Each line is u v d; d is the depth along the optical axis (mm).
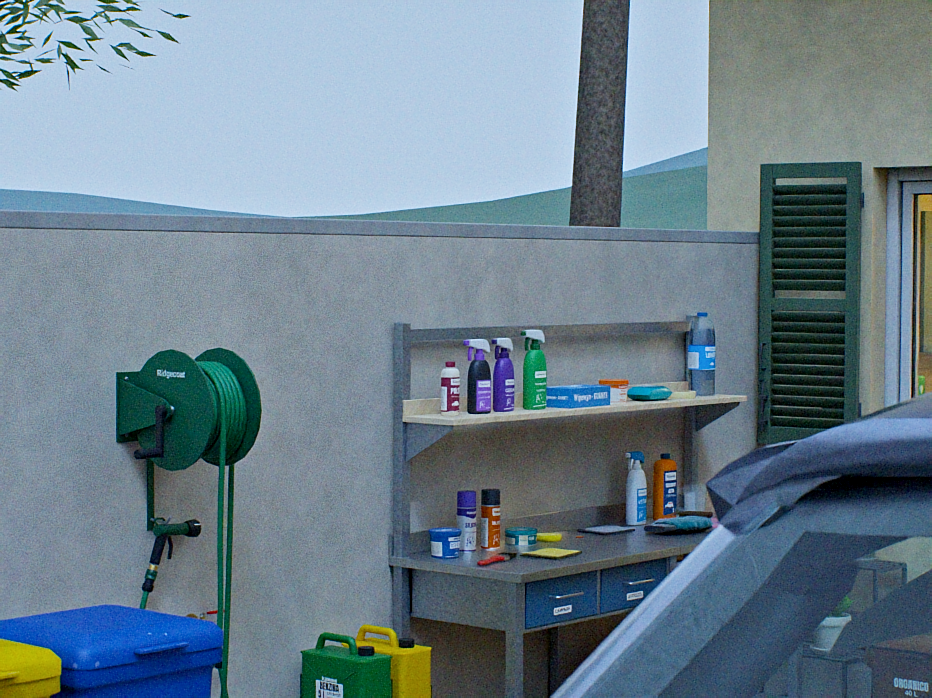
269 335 6253
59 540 5671
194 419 5639
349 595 6552
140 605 5840
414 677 6320
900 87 7928
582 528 7415
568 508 7397
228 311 6123
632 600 6809
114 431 5807
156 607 5944
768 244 8184
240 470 6179
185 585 6026
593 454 7499
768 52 8315
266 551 6270
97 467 5765
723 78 8461
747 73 8384
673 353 7862
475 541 6790
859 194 7981
